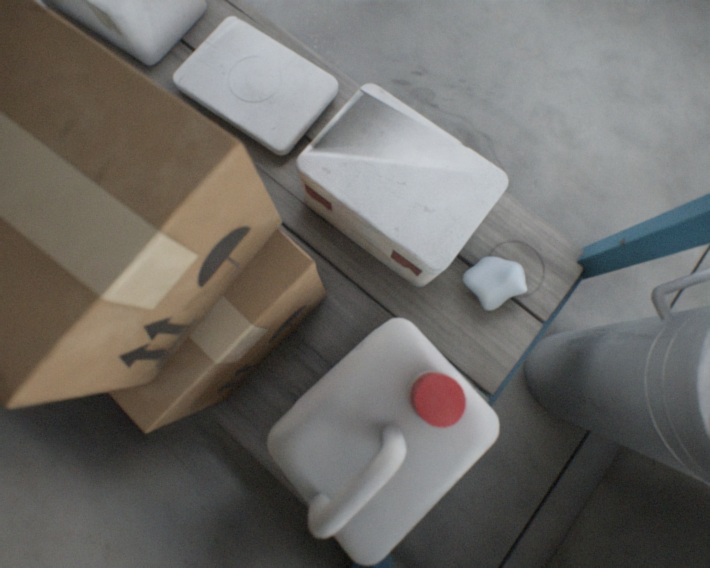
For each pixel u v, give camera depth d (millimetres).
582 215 817
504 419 723
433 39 911
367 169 429
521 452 711
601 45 913
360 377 292
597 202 824
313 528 230
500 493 695
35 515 258
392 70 890
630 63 903
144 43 554
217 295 304
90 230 190
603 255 482
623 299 777
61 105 206
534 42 913
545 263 532
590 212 818
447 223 416
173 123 204
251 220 273
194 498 398
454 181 427
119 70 211
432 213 418
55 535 257
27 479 277
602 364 497
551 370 631
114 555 276
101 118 204
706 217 343
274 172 558
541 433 719
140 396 297
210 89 551
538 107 874
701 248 804
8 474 269
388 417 285
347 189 423
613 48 912
